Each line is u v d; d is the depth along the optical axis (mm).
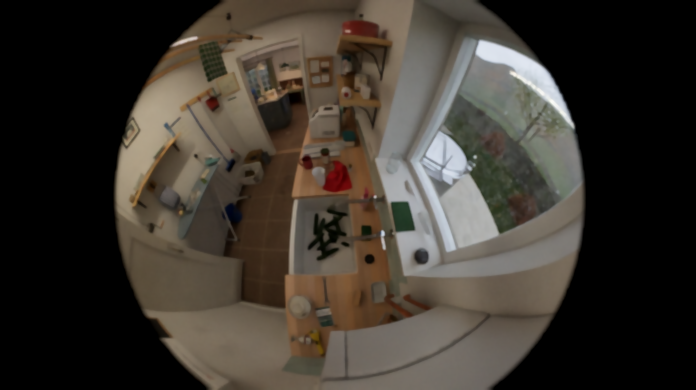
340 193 906
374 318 508
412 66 288
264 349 340
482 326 71
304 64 1081
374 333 166
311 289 580
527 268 55
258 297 1112
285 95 2572
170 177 548
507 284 79
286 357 325
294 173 2150
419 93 384
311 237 981
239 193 1871
